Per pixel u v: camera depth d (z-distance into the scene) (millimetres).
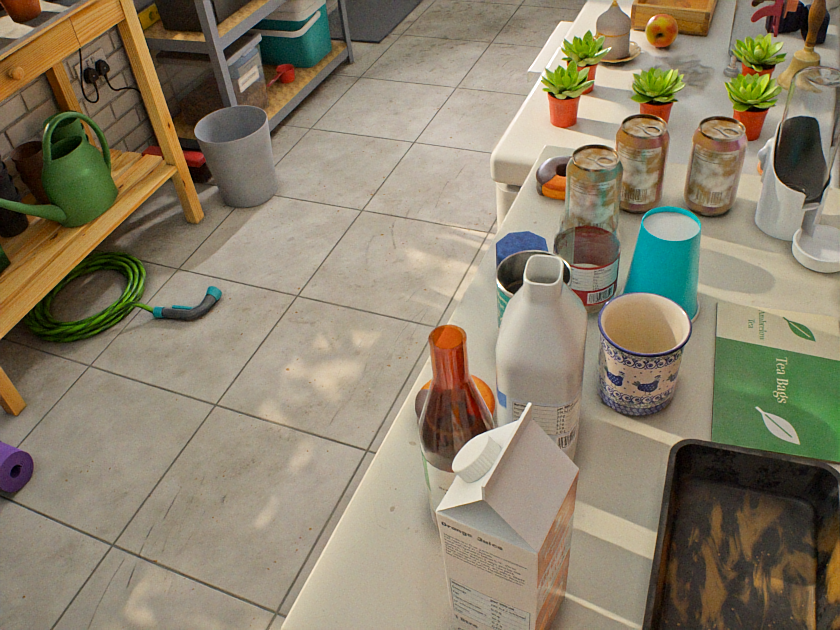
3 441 1988
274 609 1585
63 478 1882
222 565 1670
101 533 1755
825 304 831
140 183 2405
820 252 889
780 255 896
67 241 2215
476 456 464
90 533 1758
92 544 1735
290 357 2118
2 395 1988
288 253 2456
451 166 2731
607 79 1346
